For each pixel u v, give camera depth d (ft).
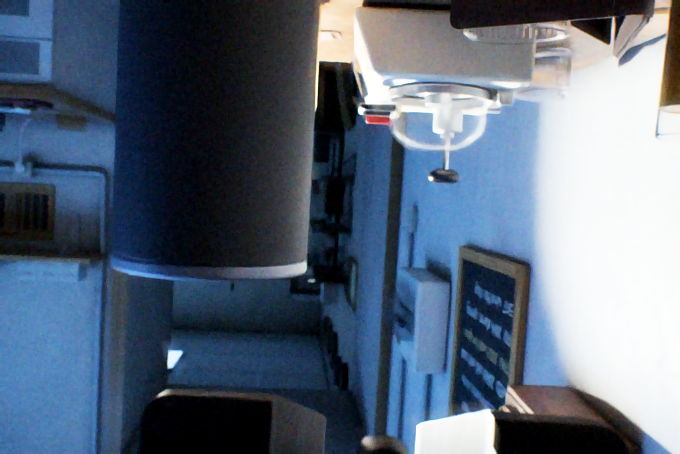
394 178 7.672
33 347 7.522
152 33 0.452
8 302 7.472
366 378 8.794
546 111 3.354
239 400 0.442
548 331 3.178
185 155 0.448
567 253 3.009
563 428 0.431
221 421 0.443
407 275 5.569
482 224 4.371
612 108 2.653
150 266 0.458
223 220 0.453
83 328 7.550
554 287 3.135
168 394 0.445
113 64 7.165
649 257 2.321
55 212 7.450
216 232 0.453
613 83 2.656
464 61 2.048
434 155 5.989
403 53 2.054
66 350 7.551
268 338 23.183
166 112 0.449
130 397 7.936
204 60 0.444
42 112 6.497
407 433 6.560
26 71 5.371
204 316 23.846
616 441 0.430
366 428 8.521
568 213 3.021
